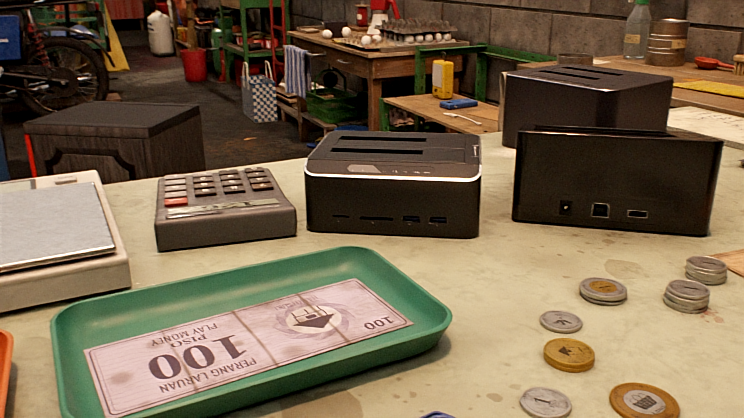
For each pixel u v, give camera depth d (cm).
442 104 258.4
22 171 339.6
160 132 222.1
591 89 62.1
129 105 248.4
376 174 48.2
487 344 35.5
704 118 81.3
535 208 51.0
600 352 34.7
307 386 31.4
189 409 28.4
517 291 41.1
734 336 36.0
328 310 38.1
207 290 39.5
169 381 31.9
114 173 222.2
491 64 290.7
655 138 47.1
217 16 583.7
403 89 369.8
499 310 38.9
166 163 227.3
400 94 373.0
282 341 35.1
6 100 514.9
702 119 80.8
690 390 31.6
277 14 548.0
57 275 39.1
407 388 31.9
